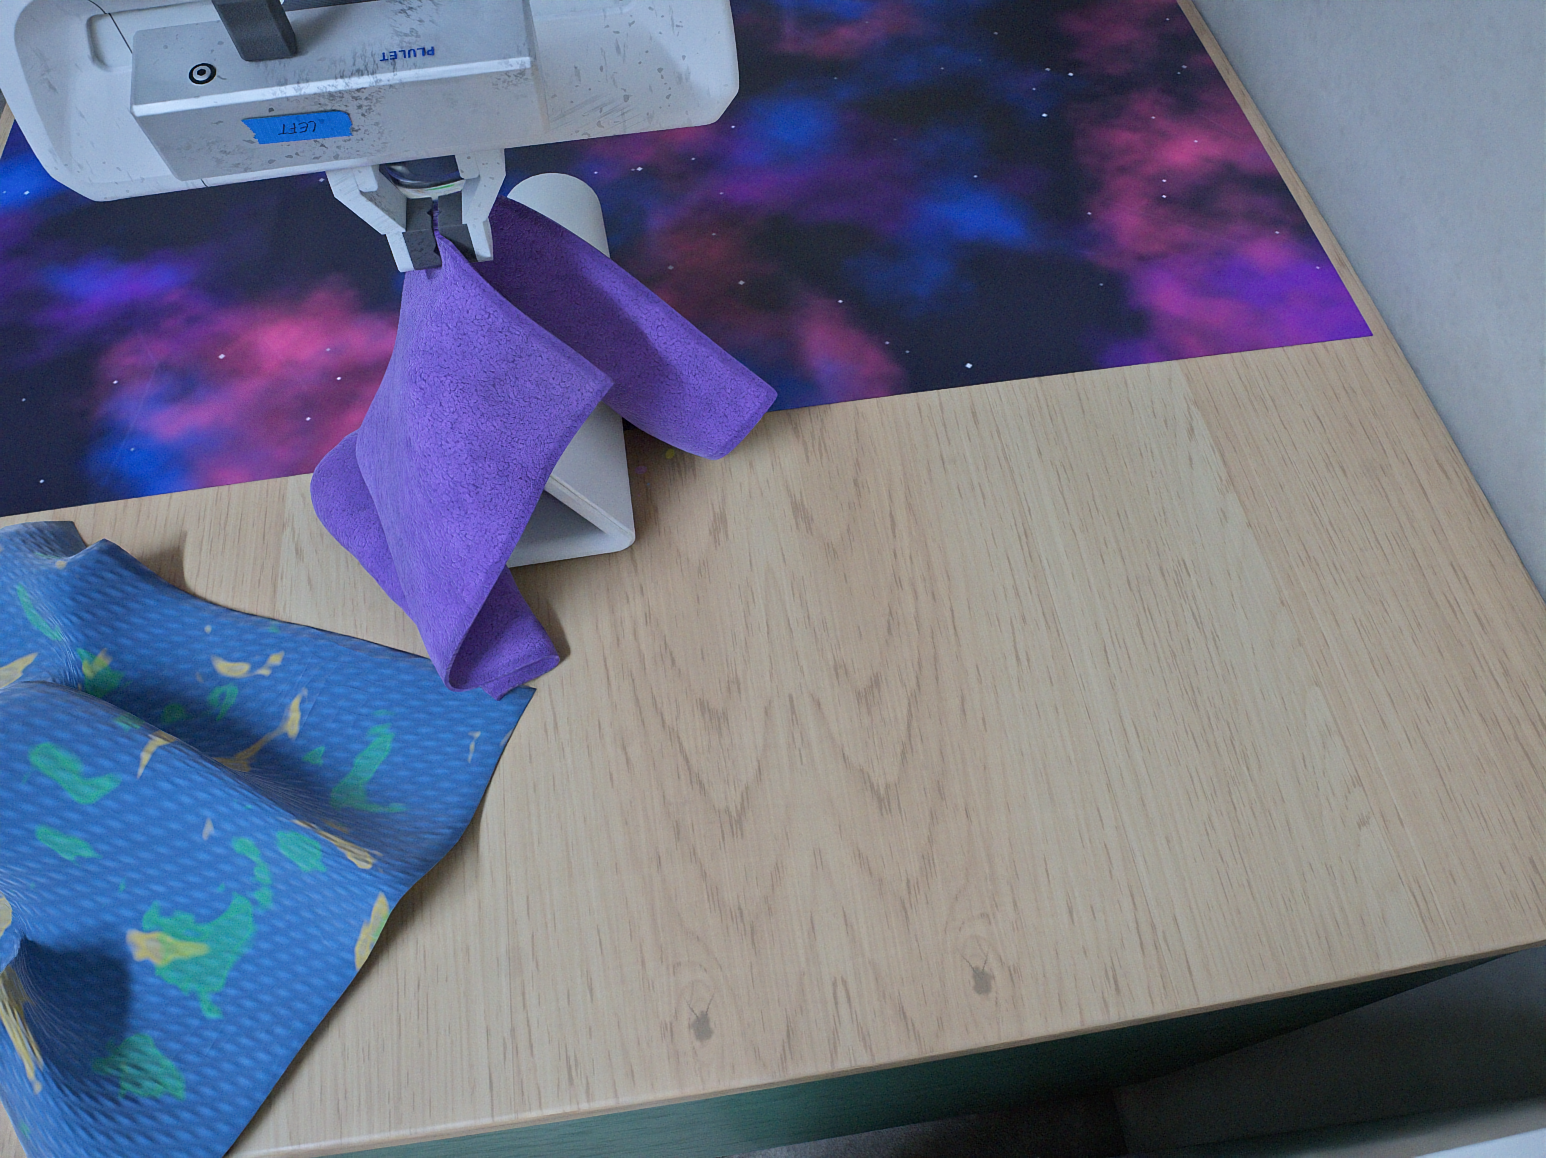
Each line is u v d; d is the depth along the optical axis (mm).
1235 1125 841
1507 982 503
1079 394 506
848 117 608
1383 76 503
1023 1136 1135
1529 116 419
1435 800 404
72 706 385
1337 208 555
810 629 446
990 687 431
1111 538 465
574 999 375
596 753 421
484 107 249
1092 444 491
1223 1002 371
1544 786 405
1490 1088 523
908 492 479
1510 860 391
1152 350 517
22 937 376
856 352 520
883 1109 739
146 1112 346
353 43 238
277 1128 355
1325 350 517
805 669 437
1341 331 522
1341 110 539
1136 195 572
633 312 422
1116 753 416
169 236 572
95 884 376
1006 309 532
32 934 377
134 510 483
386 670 439
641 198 577
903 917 387
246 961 380
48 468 495
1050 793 409
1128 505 474
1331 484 477
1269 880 390
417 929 388
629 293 418
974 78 624
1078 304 533
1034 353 517
